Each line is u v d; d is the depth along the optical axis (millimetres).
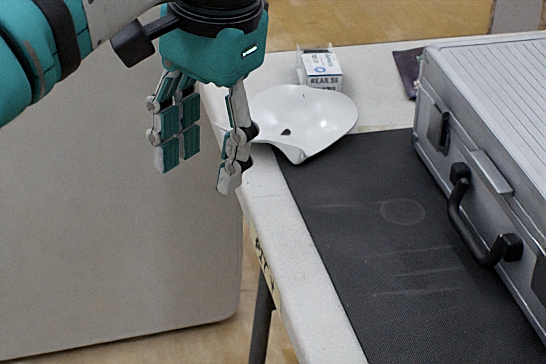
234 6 717
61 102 1730
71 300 1976
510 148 1078
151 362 2038
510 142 1087
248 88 1470
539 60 1243
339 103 1369
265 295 1567
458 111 1190
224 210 1967
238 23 723
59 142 1772
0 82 549
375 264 1150
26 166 1778
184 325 2103
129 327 2060
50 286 1941
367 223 1211
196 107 834
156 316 2066
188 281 2039
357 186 1272
